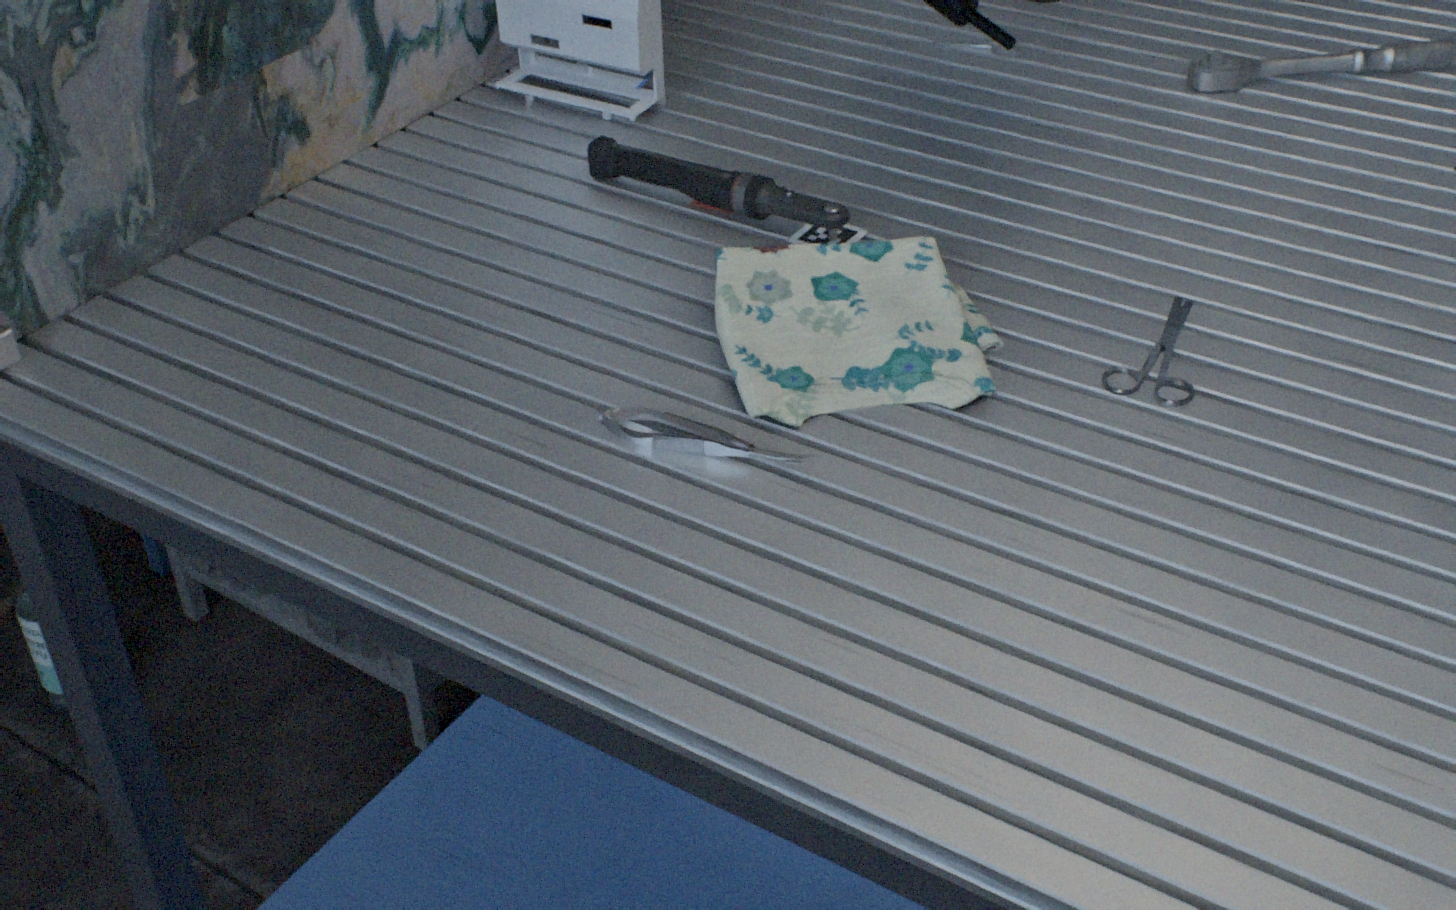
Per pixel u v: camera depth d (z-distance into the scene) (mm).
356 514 1093
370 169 1510
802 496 1099
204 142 1372
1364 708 933
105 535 2527
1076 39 1713
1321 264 1330
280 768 2133
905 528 1070
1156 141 1515
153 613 2381
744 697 954
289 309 1306
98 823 2067
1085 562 1039
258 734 2183
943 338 1218
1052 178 1461
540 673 985
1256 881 838
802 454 1137
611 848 1715
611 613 1009
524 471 1128
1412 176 1447
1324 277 1314
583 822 1744
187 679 2269
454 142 1547
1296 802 879
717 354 1242
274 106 1425
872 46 1711
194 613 2356
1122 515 1088
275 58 1410
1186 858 850
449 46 1593
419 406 1194
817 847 932
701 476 1119
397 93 1551
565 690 974
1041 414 1182
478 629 1000
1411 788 886
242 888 1979
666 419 1162
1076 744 914
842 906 1650
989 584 1024
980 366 1197
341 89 1487
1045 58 1671
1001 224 1403
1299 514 1074
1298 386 1194
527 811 1757
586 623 1003
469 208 1437
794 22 1762
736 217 1415
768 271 1257
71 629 1342
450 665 1049
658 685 958
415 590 1030
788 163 1496
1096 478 1109
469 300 1312
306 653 2306
